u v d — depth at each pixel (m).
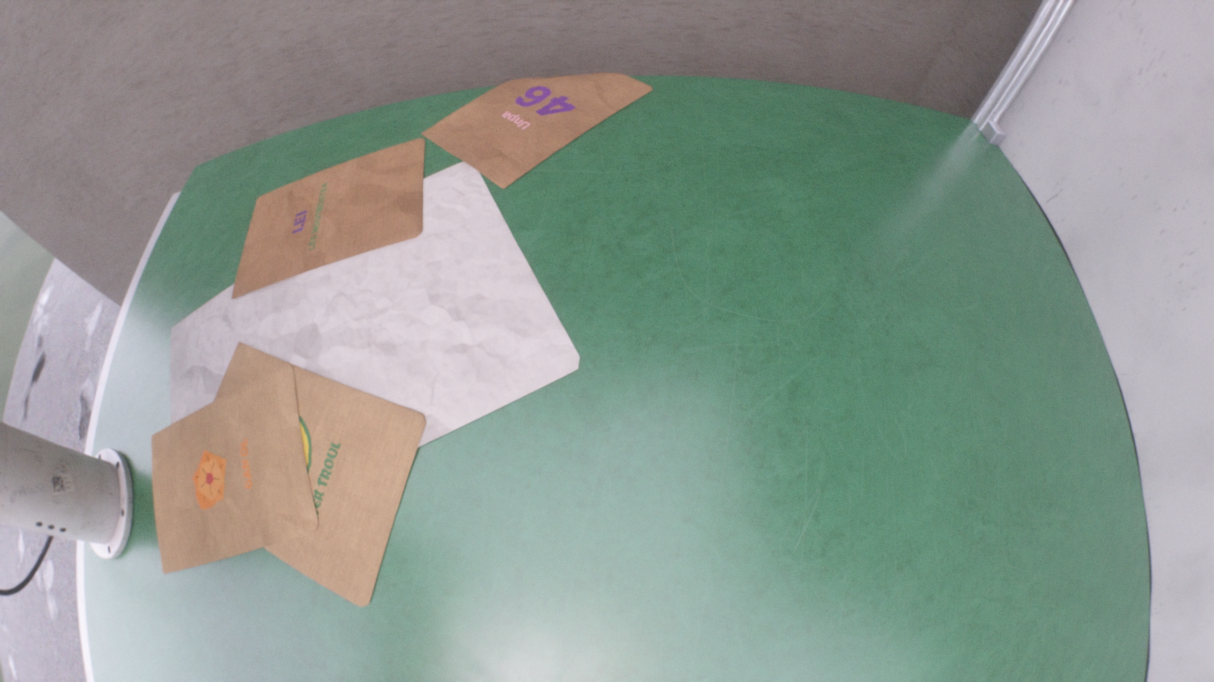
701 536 0.256
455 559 0.248
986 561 0.230
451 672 0.214
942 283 0.341
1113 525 0.217
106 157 0.531
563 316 0.324
